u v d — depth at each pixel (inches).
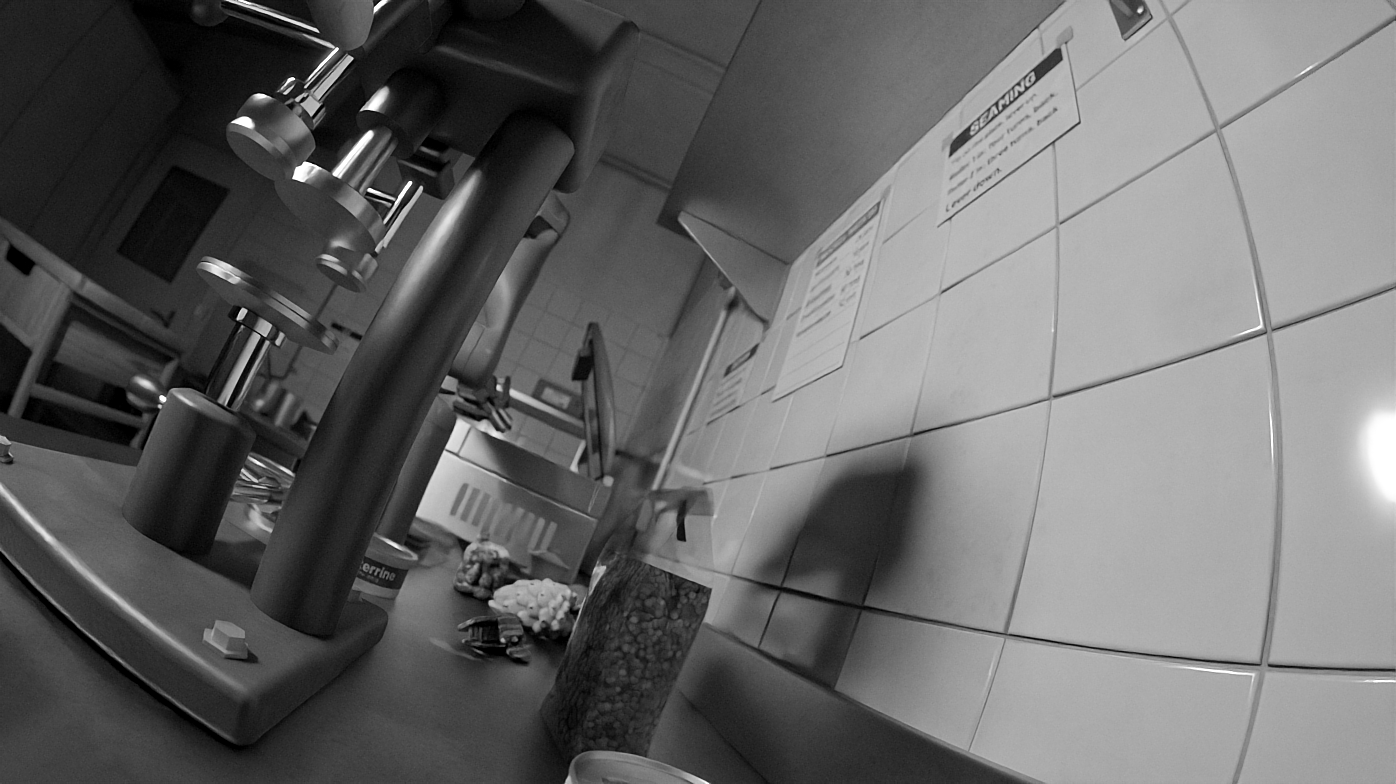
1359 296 4.16
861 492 19.04
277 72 99.11
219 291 9.15
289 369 89.21
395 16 7.48
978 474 13.43
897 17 20.16
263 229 92.60
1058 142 14.27
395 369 9.89
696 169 36.49
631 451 90.17
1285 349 5.66
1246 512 5.76
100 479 8.31
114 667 4.88
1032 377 12.70
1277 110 5.93
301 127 7.96
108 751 3.45
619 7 75.20
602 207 112.36
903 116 25.46
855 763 11.35
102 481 8.31
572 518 48.85
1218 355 7.19
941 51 20.77
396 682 11.15
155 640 5.21
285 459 64.19
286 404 78.45
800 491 24.02
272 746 5.97
